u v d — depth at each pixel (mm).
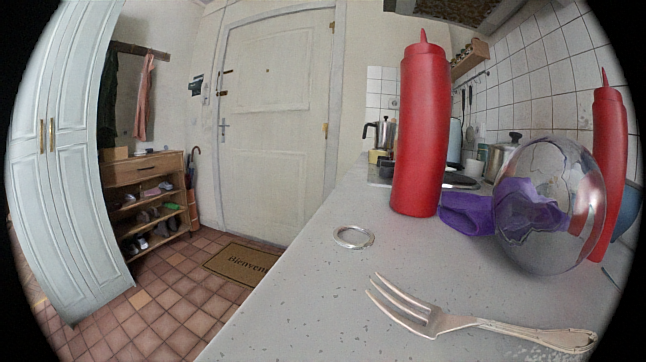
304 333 53
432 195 155
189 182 1518
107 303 440
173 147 1441
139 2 484
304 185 1333
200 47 1305
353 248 110
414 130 150
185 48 1224
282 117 1267
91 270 389
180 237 1420
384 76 1025
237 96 1315
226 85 1324
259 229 1547
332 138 1198
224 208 1610
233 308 838
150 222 1009
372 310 64
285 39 1115
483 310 52
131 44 655
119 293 564
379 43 978
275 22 1097
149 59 863
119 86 723
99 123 550
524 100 331
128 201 879
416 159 153
